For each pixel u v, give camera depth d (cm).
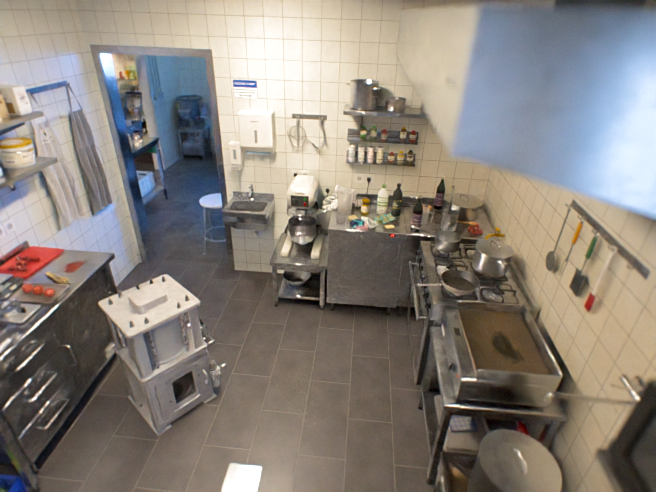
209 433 266.9
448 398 207.8
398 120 342.4
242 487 237.3
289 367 318.0
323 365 320.8
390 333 354.9
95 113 353.2
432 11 117.5
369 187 374.4
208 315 368.8
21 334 213.3
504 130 75.7
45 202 304.1
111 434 264.3
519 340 220.1
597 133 74.5
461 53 76.3
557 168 78.3
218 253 462.0
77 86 329.0
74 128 321.1
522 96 72.5
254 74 334.6
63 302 238.9
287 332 352.3
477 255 271.3
